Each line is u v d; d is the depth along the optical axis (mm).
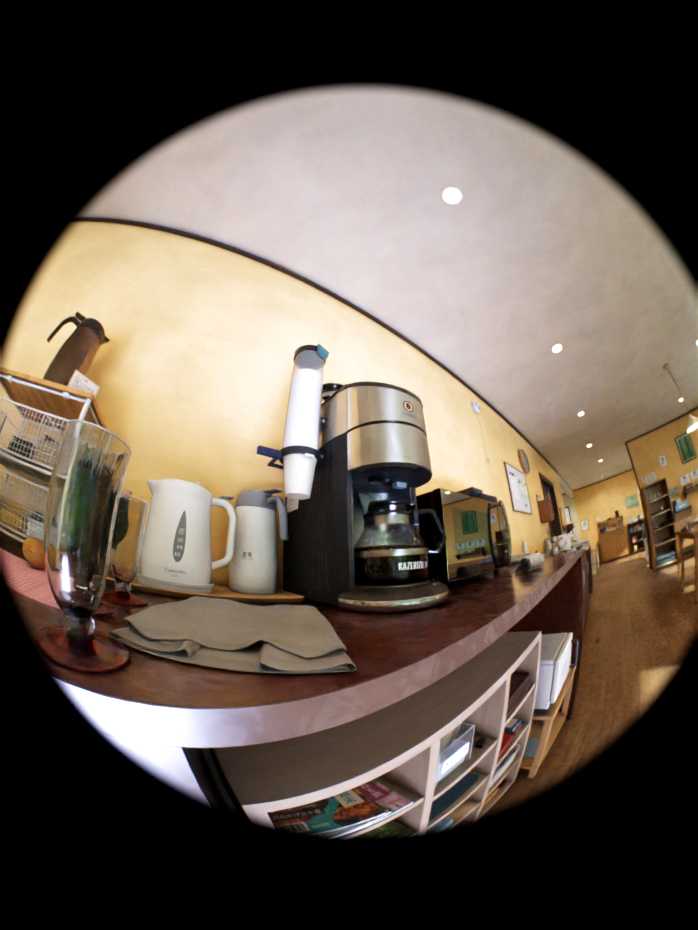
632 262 645
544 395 2215
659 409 2112
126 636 101
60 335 351
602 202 401
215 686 91
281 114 277
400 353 1570
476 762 249
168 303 674
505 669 406
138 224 556
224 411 743
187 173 431
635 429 2755
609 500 5401
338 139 461
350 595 392
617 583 2587
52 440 233
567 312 1256
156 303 639
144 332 597
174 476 588
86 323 326
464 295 1307
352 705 110
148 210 521
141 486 516
